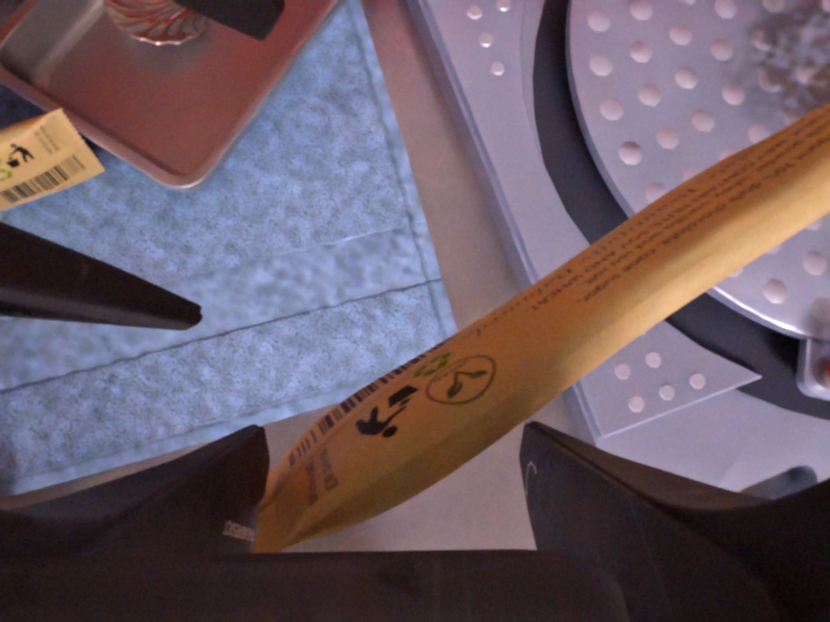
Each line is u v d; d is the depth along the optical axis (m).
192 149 0.413
